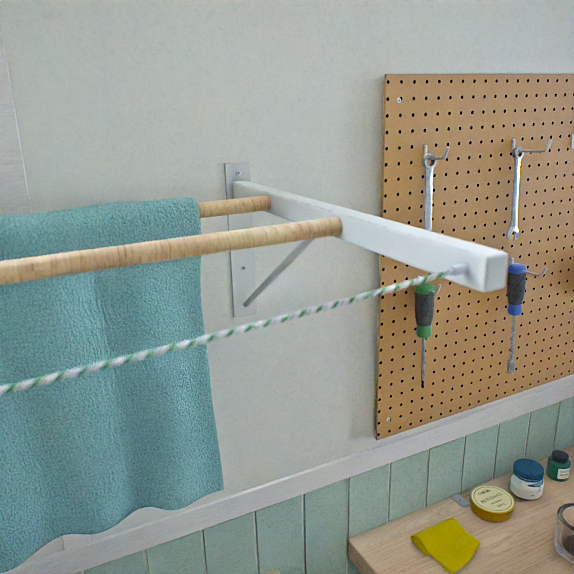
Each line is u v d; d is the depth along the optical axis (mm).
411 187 937
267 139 827
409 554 1089
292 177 862
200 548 975
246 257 860
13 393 626
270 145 831
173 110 756
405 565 1063
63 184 720
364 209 937
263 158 832
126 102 727
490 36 954
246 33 770
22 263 439
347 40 839
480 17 934
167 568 956
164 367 686
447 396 1119
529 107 1005
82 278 622
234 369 910
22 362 620
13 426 634
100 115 717
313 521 1078
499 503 1178
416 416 1095
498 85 960
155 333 669
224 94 780
